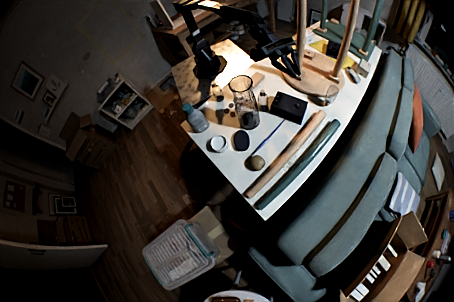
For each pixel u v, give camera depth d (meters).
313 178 0.664
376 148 0.336
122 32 1.175
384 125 0.337
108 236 1.495
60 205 1.627
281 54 0.311
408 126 0.248
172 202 1.370
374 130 0.353
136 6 1.013
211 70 0.755
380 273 0.247
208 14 1.065
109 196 1.682
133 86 1.636
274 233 0.452
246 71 0.638
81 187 2.026
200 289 1.010
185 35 1.173
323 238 0.329
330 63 0.493
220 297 0.550
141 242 1.330
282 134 0.496
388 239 0.233
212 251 0.629
